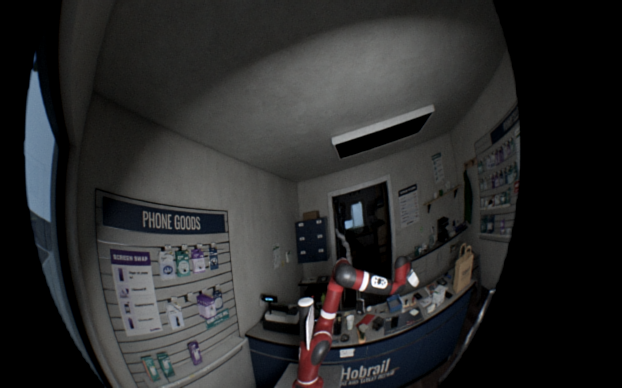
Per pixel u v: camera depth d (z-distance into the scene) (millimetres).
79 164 431
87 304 197
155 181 960
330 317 803
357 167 2939
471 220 1080
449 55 553
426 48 588
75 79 156
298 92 978
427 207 2065
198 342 832
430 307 602
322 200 3148
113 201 617
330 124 1374
